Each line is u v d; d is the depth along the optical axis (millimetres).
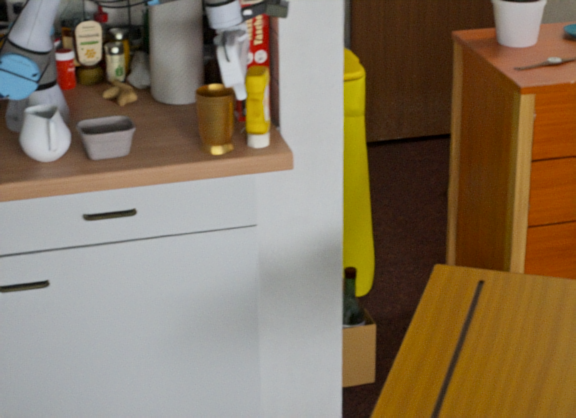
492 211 3540
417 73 4935
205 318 2692
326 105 2699
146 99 2861
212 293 2674
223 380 2759
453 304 2369
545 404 2072
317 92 2684
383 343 3714
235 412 2796
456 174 3751
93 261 2584
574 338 2254
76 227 2548
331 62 2666
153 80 2842
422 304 2371
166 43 2776
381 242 4287
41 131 2516
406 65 4912
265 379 2914
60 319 2614
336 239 2823
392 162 4880
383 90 4928
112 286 2614
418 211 4496
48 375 2655
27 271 2557
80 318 2624
